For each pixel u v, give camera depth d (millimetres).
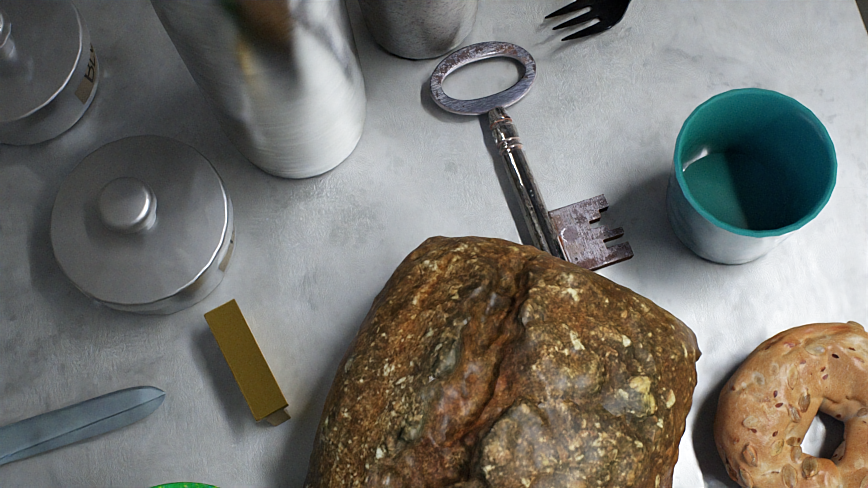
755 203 503
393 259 508
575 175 517
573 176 516
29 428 483
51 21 510
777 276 498
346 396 424
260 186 522
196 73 426
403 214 515
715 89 526
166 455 486
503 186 516
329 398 440
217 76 415
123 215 457
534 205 500
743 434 451
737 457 453
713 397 483
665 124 522
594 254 497
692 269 500
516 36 539
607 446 400
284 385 493
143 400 483
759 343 489
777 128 479
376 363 420
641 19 539
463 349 409
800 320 491
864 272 497
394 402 407
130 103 538
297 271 509
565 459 395
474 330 419
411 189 518
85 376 498
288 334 500
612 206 511
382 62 538
